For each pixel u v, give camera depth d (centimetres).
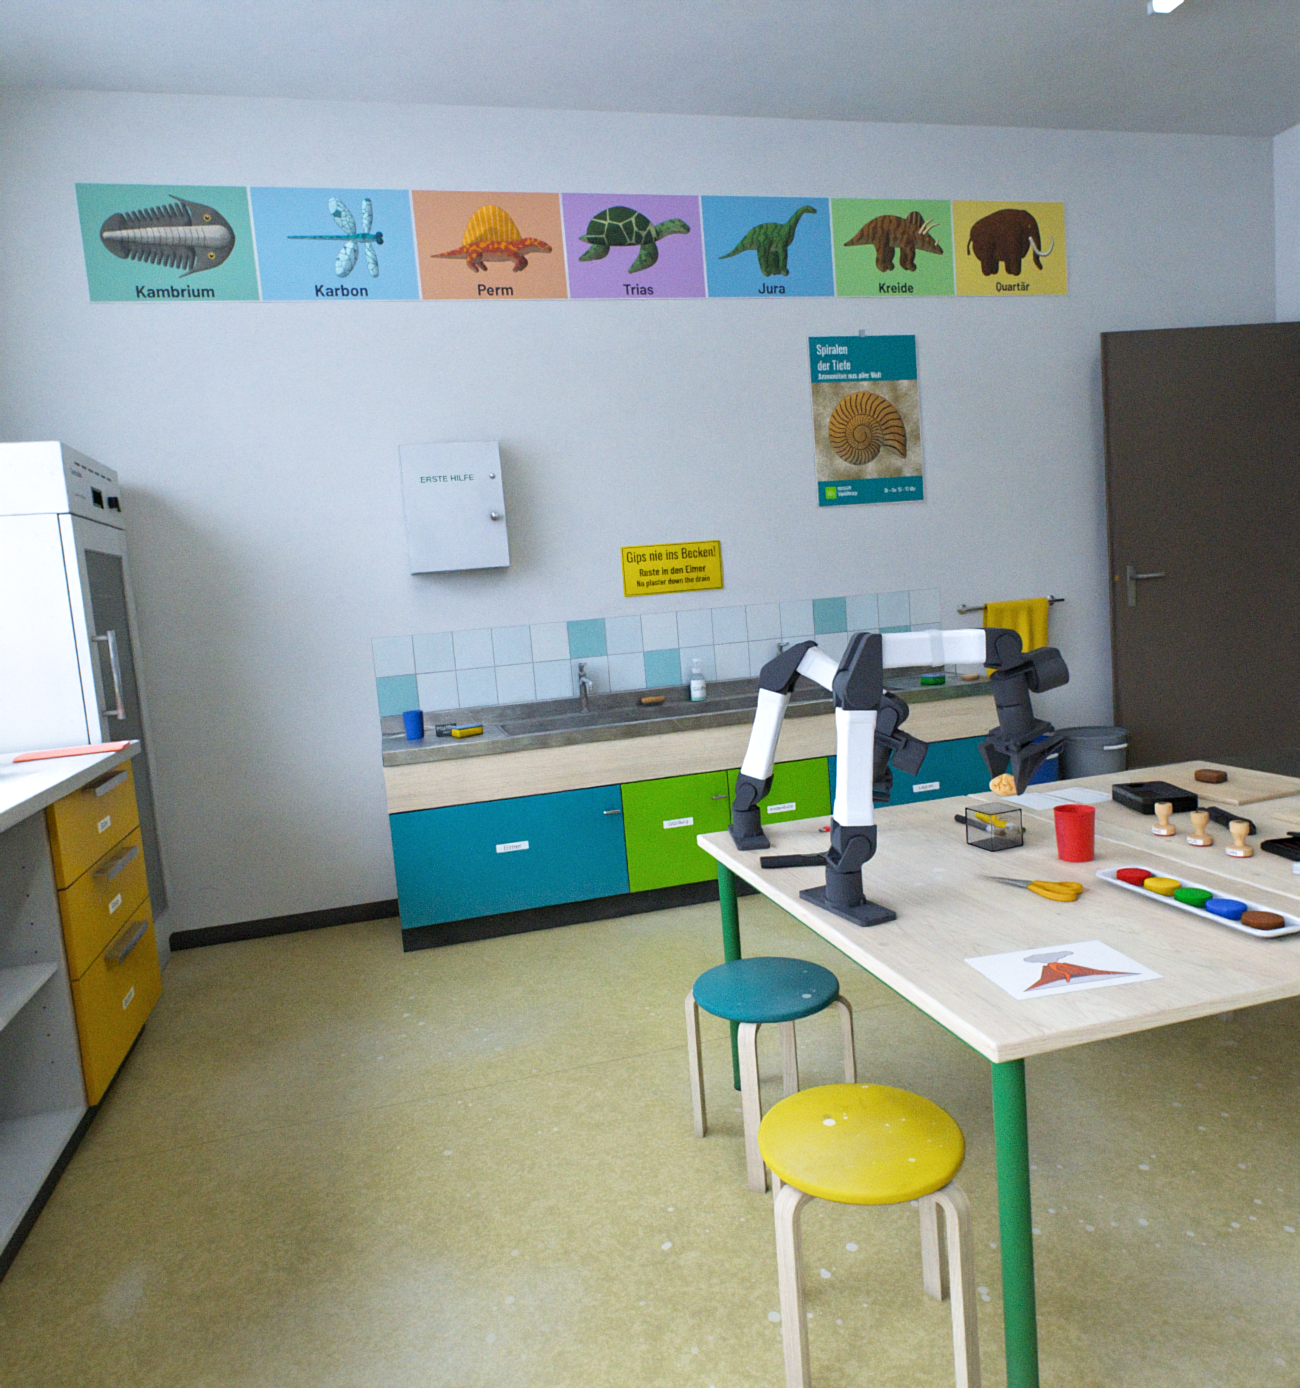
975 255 421.7
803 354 405.9
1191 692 443.9
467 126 366.1
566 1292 166.6
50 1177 209.1
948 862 190.2
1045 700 447.4
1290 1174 181.8
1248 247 457.4
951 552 429.8
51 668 280.4
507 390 376.7
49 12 291.2
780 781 363.6
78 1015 222.6
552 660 388.1
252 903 366.6
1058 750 413.4
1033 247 428.5
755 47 342.2
